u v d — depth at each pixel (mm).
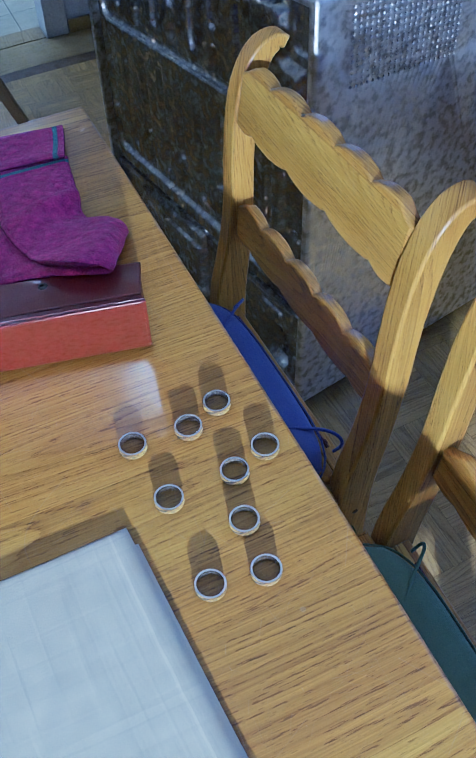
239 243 1028
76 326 566
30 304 656
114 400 602
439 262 631
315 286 854
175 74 1281
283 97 762
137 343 620
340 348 826
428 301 667
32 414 595
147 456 564
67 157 837
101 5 1404
